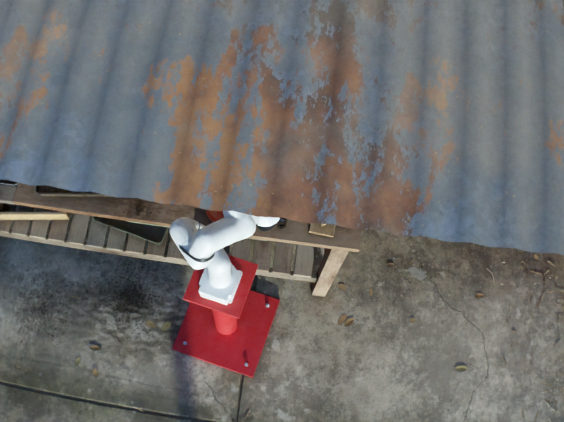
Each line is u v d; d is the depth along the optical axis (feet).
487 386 9.718
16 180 3.152
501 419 9.503
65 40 3.393
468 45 3.451
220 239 5.785
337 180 3.198
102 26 3.401
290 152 3.223
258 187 3.222
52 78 3.327
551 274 10.565
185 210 7.635
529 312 10.263
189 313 9.907
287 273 9.434
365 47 3.438
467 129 3.318
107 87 3.300
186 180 3.171
